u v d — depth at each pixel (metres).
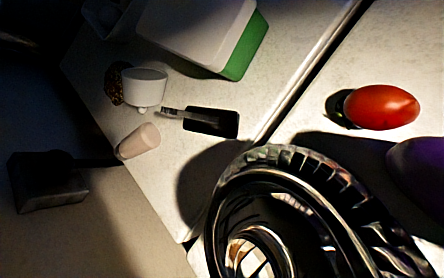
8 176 0.487
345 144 0.361
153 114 0.575
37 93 0.803
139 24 0.500
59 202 0.483
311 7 0.438
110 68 0.647
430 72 0.339
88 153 0.683
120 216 0.555
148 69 0.573
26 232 0.422
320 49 0.422
